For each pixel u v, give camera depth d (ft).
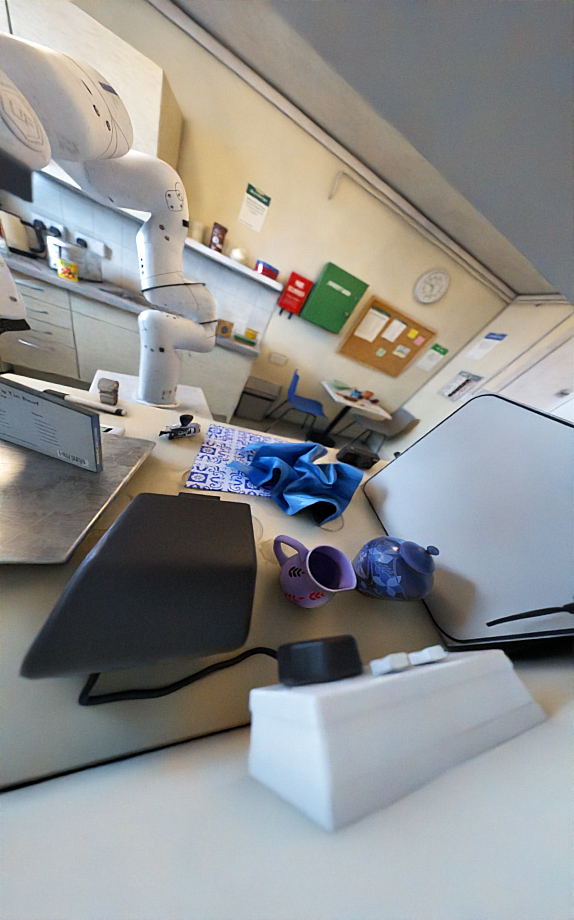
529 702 0.427
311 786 0.276
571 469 0.899
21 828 0.330
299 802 0.282
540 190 0.412
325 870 0.200
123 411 1.542
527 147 0.357
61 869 0.245
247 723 0.650
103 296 4.143
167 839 0.265
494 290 6.371
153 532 0.658
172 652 0.493
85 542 0.862
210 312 1.923
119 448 1.162
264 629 0.848
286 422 9.031
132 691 0.606
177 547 0.633
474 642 0.977
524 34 0.254
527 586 0.896
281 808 0.288
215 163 4.260
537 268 0.616
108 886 0.217
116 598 0.498
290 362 7.372
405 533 1.446
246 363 5.515
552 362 5.376
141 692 0.609
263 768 0.359
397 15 0.283
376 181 4.626
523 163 0.381
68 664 0.426
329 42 0.339
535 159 0.368
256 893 0.189
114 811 0.337
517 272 5.618
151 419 1.652
